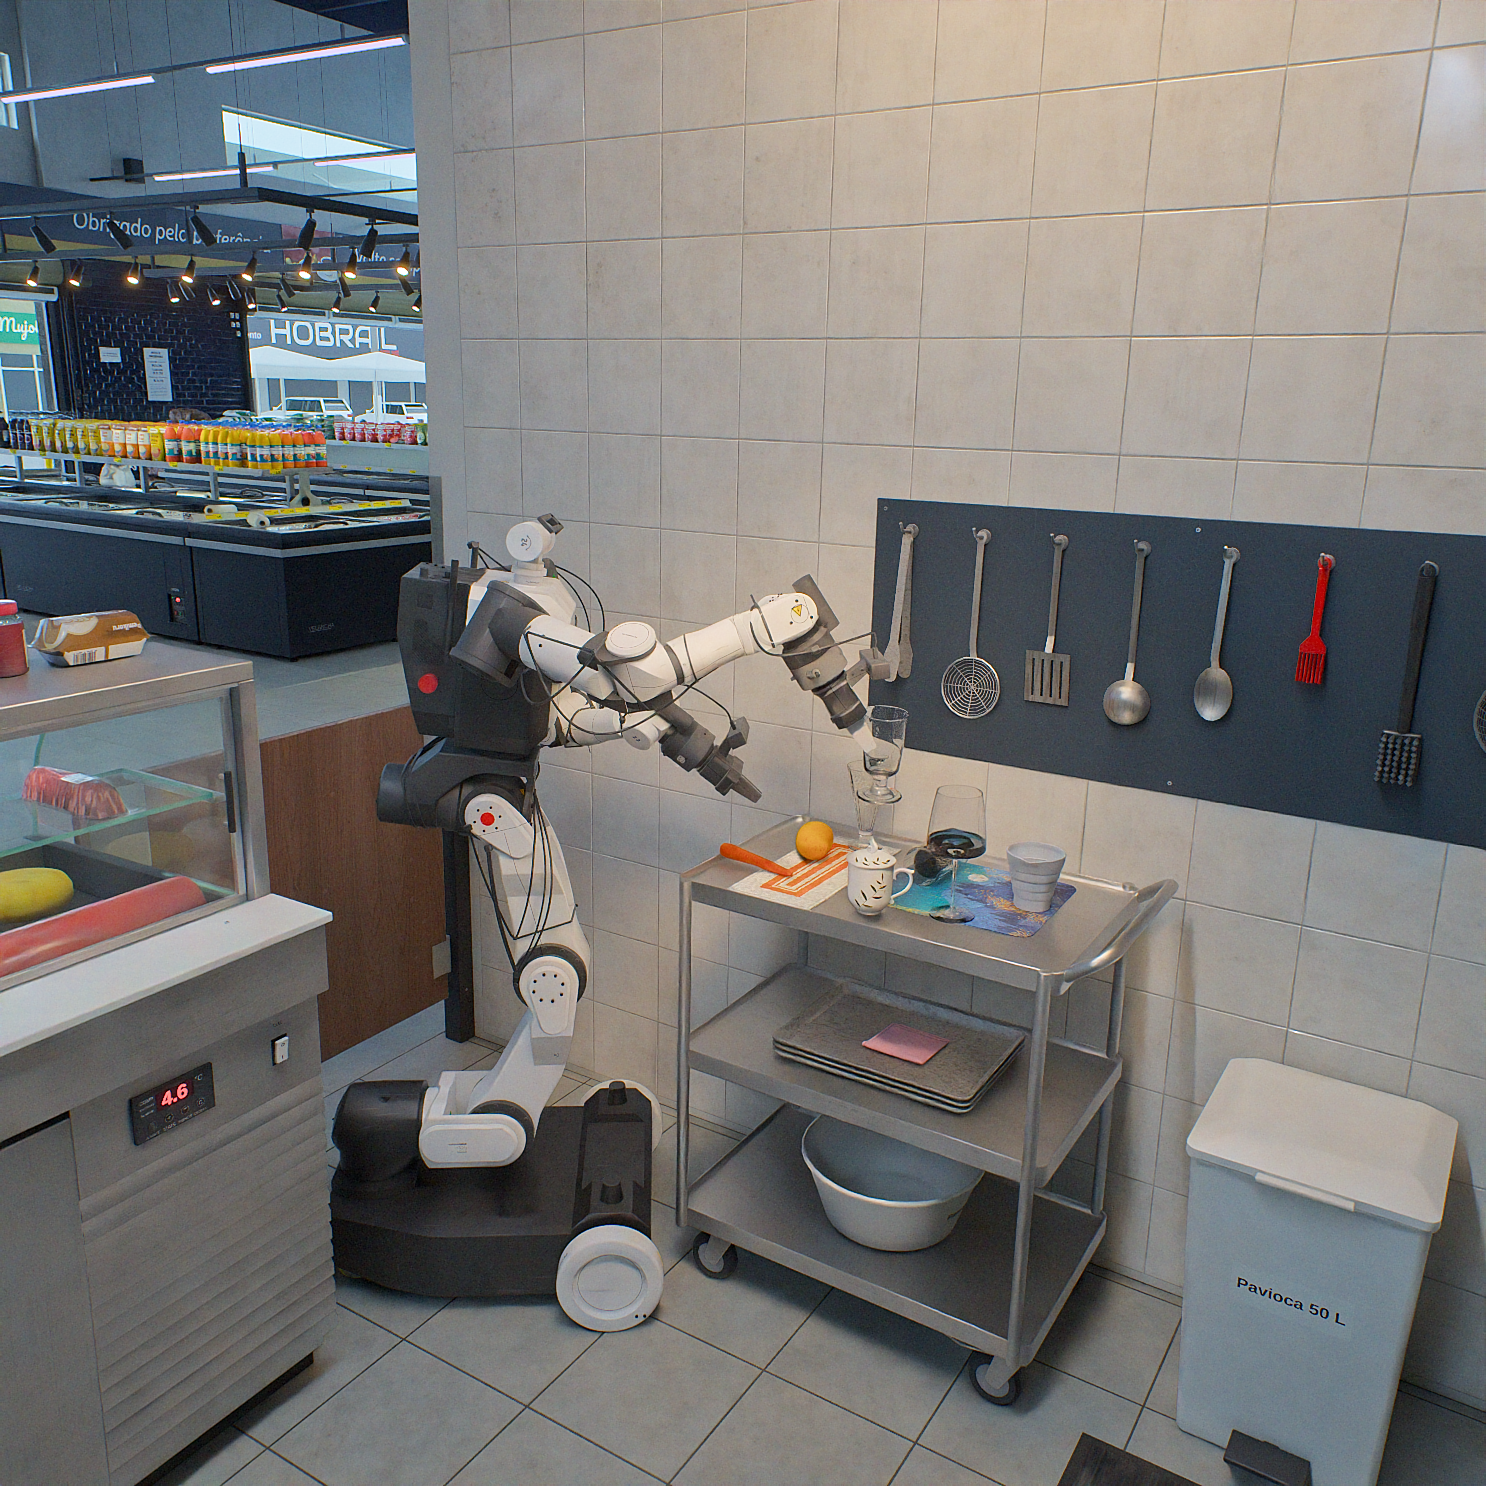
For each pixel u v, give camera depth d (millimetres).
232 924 2020
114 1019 1796
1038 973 2024
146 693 1901
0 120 18577
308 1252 2215
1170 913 2433
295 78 20339
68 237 17705
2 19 16683
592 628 3032
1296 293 2110
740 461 2725
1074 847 2507
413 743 3203
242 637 8323
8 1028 1689
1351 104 2019
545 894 2467
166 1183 1951
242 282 14424
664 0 2601
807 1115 2895
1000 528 2449
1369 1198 1976
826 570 2670
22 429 10285
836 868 2468
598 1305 2445
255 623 8226
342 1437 2202
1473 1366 2316
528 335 2954
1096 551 2362
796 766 2809
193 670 1971
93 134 17840
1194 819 2374
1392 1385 2035
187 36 18766
